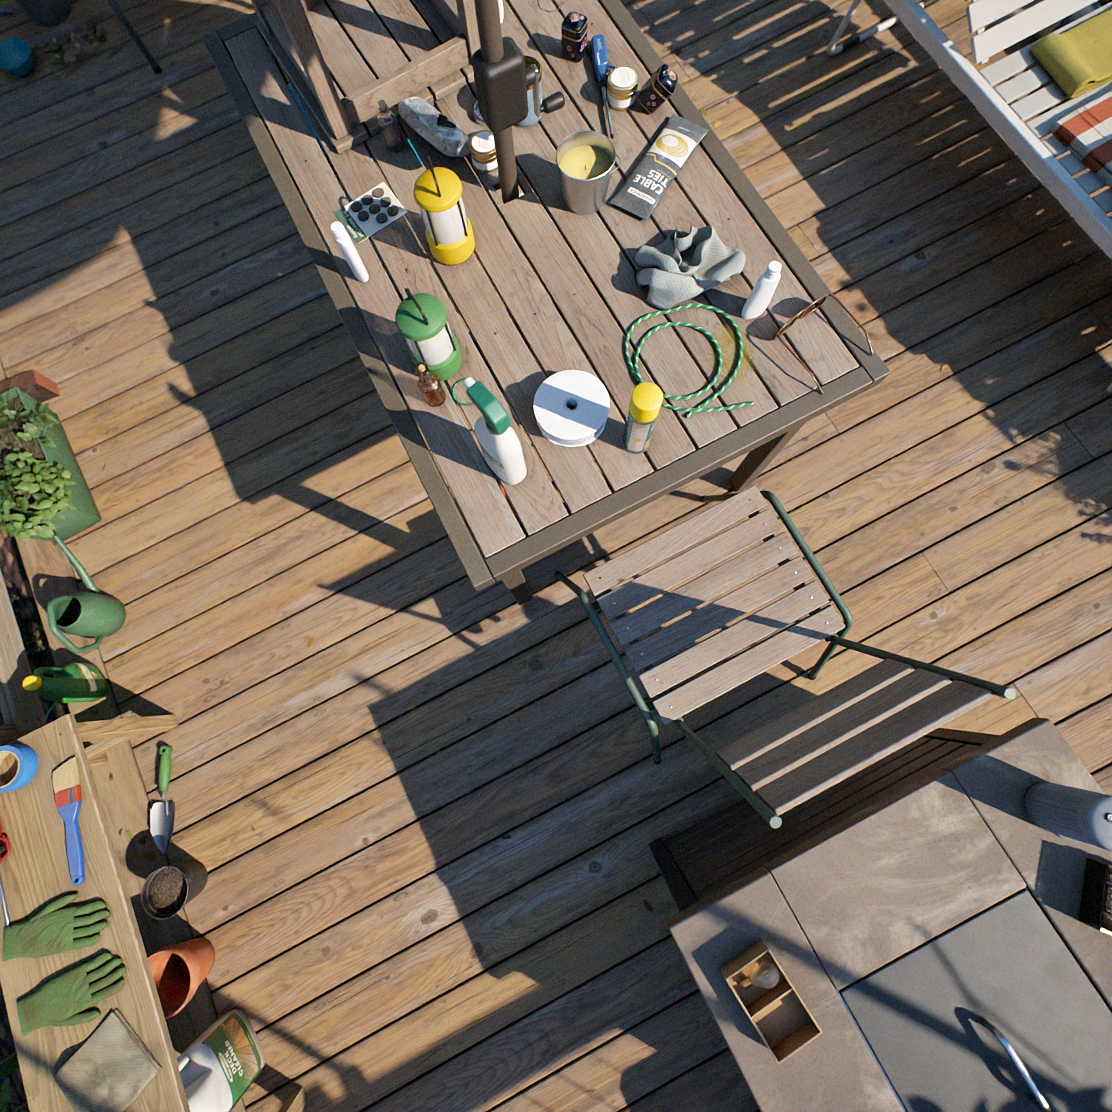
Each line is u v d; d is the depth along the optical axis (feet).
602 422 3.643
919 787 3.555
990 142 6.846
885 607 5.795
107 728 5.049
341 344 6.765
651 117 4.267
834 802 4.255
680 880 4.279
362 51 4.470
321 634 6.056
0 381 6.915
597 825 5.520
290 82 4.523
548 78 4.394
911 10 5.943
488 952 5.342
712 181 4.122
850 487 6.072
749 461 5.469
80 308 7.074
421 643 5.980
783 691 5.681
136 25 7.962
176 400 6.735
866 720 3.216
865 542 5.945
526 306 3.993
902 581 5.839
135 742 5.928
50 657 7.535
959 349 6.329
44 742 4.661
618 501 3.660
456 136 4.115
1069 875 3.409
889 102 7.042
